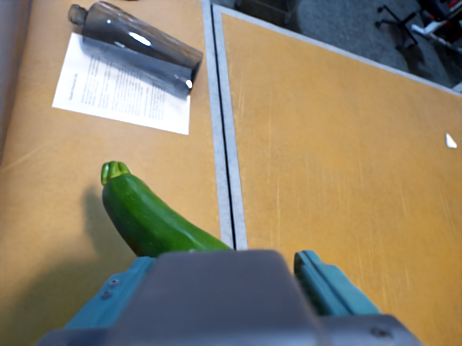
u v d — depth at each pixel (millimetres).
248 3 2160
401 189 608
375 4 3254
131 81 411
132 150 374
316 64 639
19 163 312
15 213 294
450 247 609
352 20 2839
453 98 920
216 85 483
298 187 479
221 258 63
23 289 275
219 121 457
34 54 364
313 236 455
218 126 452
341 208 506
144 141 386
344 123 604
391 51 2978
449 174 724
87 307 103
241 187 428
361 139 610
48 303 279
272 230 424
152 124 401
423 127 755
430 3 2655
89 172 340
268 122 504
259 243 407
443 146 766
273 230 425
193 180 397
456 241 628
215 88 479
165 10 494
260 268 56
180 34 489
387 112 700
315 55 651
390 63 2862
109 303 105
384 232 533
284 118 527
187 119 430
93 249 313
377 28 3035
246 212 416
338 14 2752
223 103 475
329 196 504
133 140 380
